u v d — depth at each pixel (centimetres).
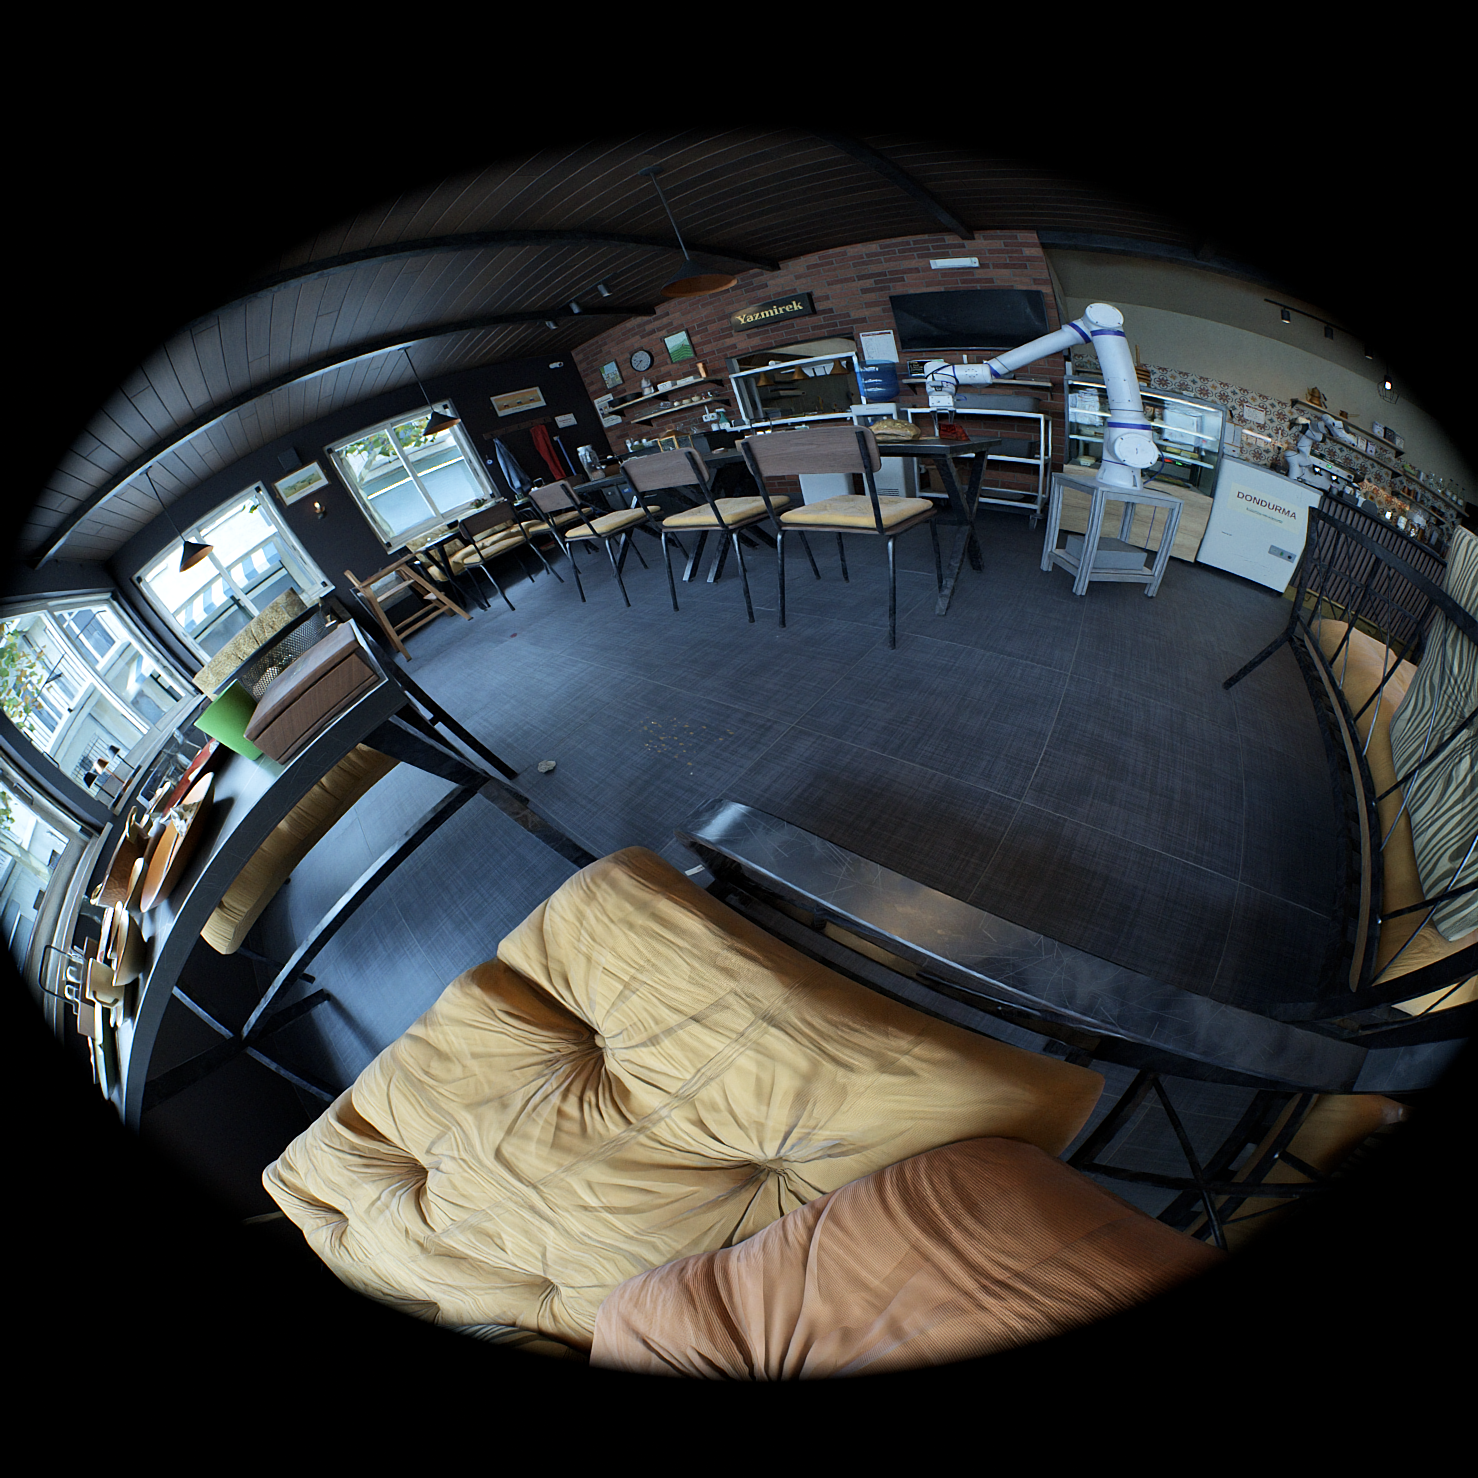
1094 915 61.9
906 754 99.3
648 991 29.8
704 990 28.4
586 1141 19.3
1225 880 55.8
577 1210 11.9
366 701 23.4
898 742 102.4
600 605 204.4
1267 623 109.0
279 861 61.5
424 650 235.0
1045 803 82.0
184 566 76.9
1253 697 85.4
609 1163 17.4
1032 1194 6.7
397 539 256.9
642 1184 15.4
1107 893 64.1
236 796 19.6
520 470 289.7
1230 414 100.0
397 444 194.8
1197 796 71.6
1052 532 136.5
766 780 101.5
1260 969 38.7
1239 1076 8.7
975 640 126.9
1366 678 30.1
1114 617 125.8
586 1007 31.2
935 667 120.3
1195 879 59.0
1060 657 114.4
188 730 59.7
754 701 123.0
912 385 173.3
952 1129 15.8
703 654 146.8
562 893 36.5
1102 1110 32.8
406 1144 15.2
